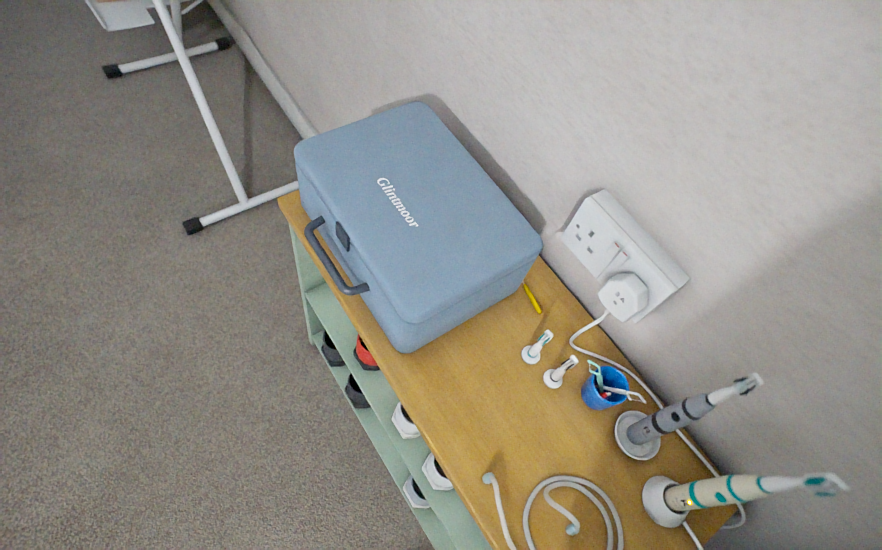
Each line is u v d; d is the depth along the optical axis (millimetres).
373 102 1059
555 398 660
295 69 1385
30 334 1149
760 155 440
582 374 683
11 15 1640
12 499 999
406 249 602
